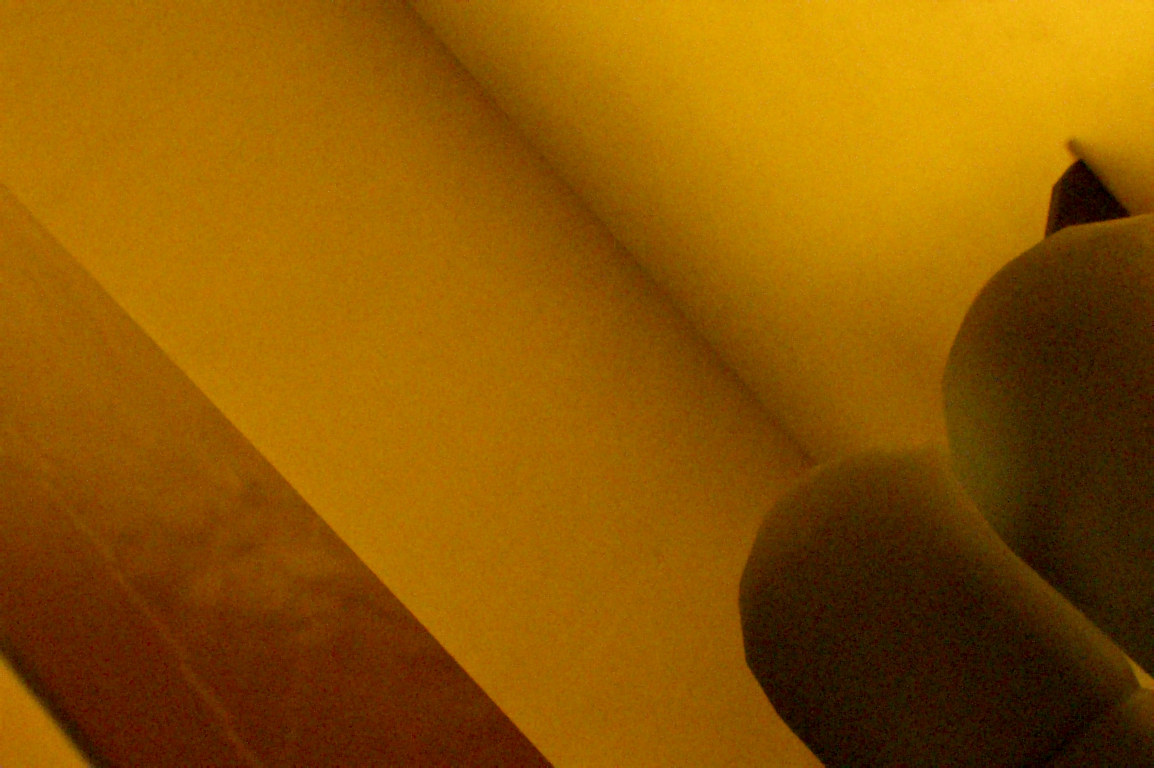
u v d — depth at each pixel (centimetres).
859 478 15.0
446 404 83.8
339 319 83.0
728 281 87.4
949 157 80.4
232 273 81.8
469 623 81.8
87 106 81.3
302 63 85.4
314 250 83.4
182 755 16.7
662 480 86.7
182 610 17.0
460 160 87.0
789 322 87.0
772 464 88.9
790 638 14.9
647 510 86.0
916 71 79.4
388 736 17.6
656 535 85.9
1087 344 12.9
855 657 14.7
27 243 17.7
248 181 83.1
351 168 85.0
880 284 84.3
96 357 17.5
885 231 83.1
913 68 79.4
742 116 83.5
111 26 82.6
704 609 85.9
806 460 89.6
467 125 87.5
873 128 81.3
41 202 79.6
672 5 82.6
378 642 17.8
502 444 84.3
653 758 83.3
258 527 17.7
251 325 81.6
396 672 17.8
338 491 81.2
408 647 17.9
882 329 85.2
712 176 85.4
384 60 86.8
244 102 83.9
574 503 84.9
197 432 17.7
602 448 86.0
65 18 81.9
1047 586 14.6
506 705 81.5
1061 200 76.9
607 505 85.4
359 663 17.7
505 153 87.9
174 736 16.7
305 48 85.6
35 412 16.9
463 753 17.9
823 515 14.9
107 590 16.7
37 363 17.1
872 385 86.7
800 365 87.8
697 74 83.5
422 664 17.9
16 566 16.4
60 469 16.9
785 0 80.4
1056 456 12.9
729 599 86.4
